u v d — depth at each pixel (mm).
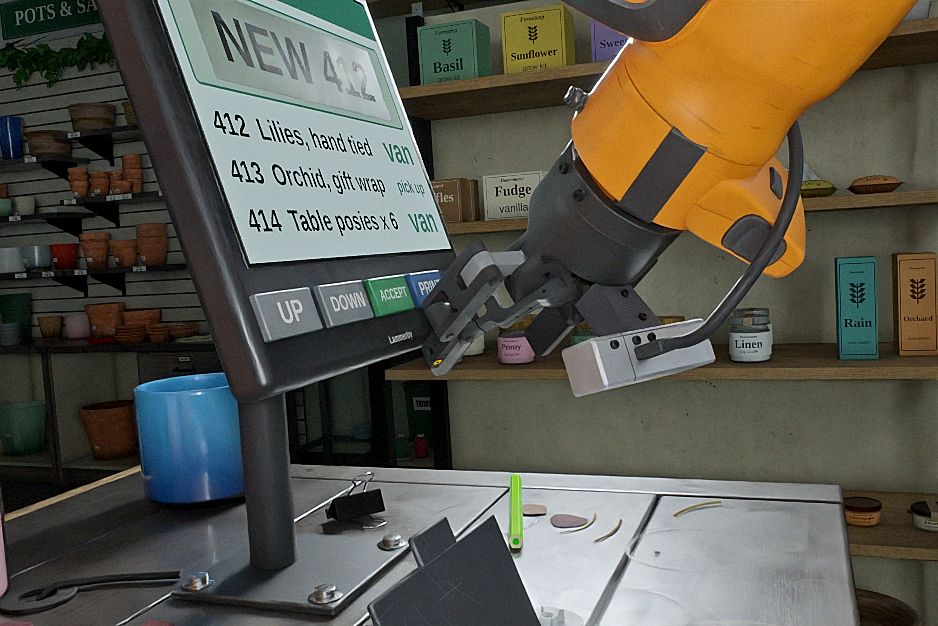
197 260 425
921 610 1993
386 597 333
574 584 551
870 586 2026
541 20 1907
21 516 778
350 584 557
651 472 2181
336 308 489
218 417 756
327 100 573
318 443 4409
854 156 1952
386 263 574
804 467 2052
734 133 386
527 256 473
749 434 2089
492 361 2035
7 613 558
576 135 431
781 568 557
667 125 390
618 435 2202
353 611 531
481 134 2253
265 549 591
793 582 534
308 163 522
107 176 4620
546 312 576
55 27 4906
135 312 4583
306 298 465
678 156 395
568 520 669
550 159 2196
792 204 411
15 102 5053
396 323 558
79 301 5027
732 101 377
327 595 534
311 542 642
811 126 1977
